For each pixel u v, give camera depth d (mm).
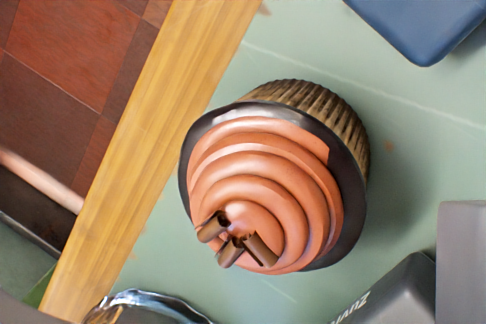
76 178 1581
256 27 269
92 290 365
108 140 1503
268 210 234
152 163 316
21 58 1486
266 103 241
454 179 269
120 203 332
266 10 265
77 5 1382
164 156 312
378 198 284
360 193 243
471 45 245
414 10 225
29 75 1498
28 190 1621
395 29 229
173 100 297
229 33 275
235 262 244
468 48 245
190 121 299
